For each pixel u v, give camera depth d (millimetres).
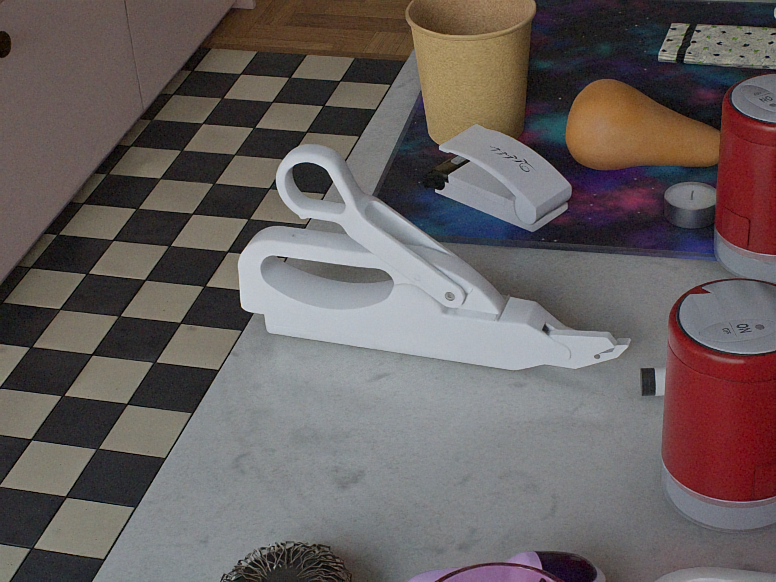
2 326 2719
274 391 1032
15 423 2500
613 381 1016
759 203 1052
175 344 2642
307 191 3013
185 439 998
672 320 865
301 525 927
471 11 1281
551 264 1128
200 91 3376
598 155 1185
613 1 1464
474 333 1019
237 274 2798
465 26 1287
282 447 986
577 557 831
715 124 1268
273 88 3364
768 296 874
